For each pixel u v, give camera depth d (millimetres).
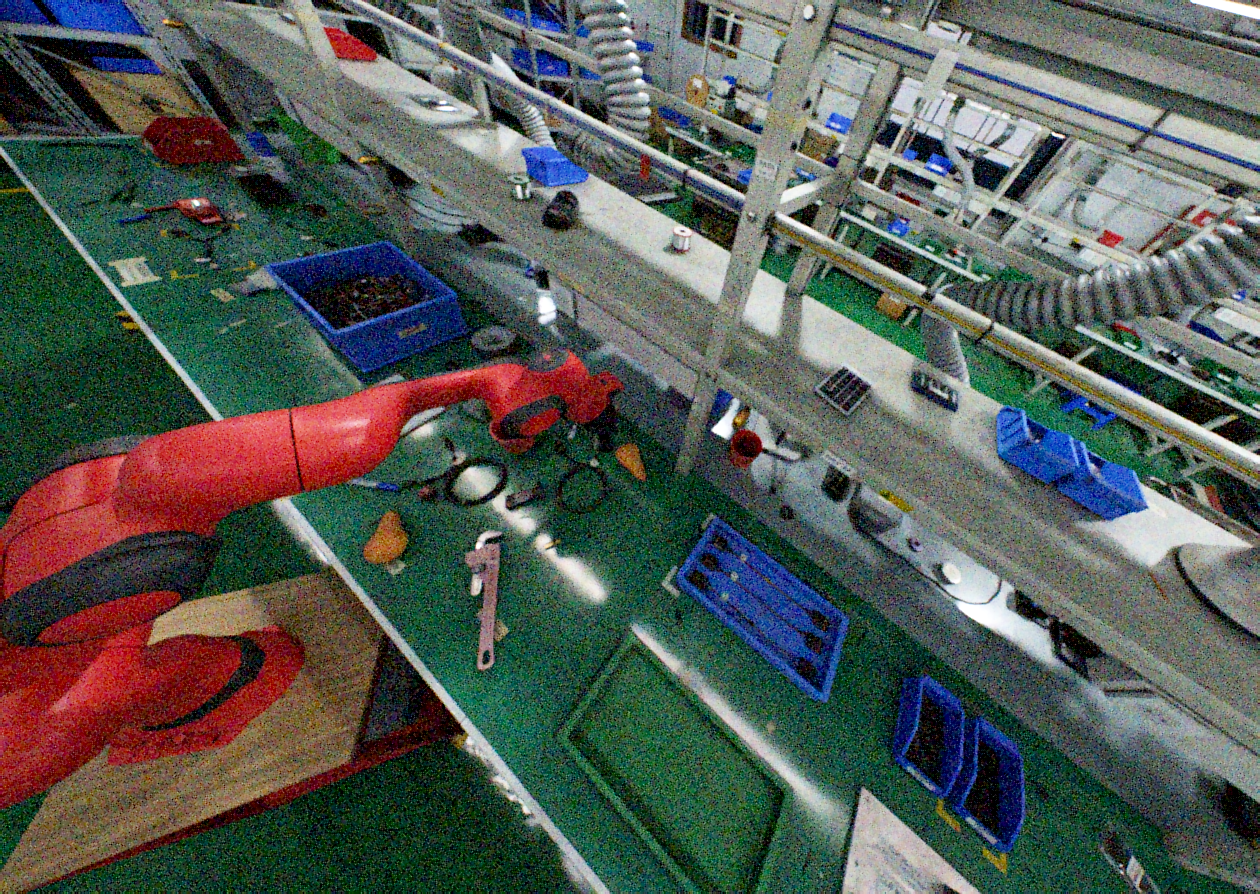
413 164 935
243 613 732
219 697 579
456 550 782
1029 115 566
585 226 940
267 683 649
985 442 743
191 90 2424
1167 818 776
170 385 1553
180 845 862
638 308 756
